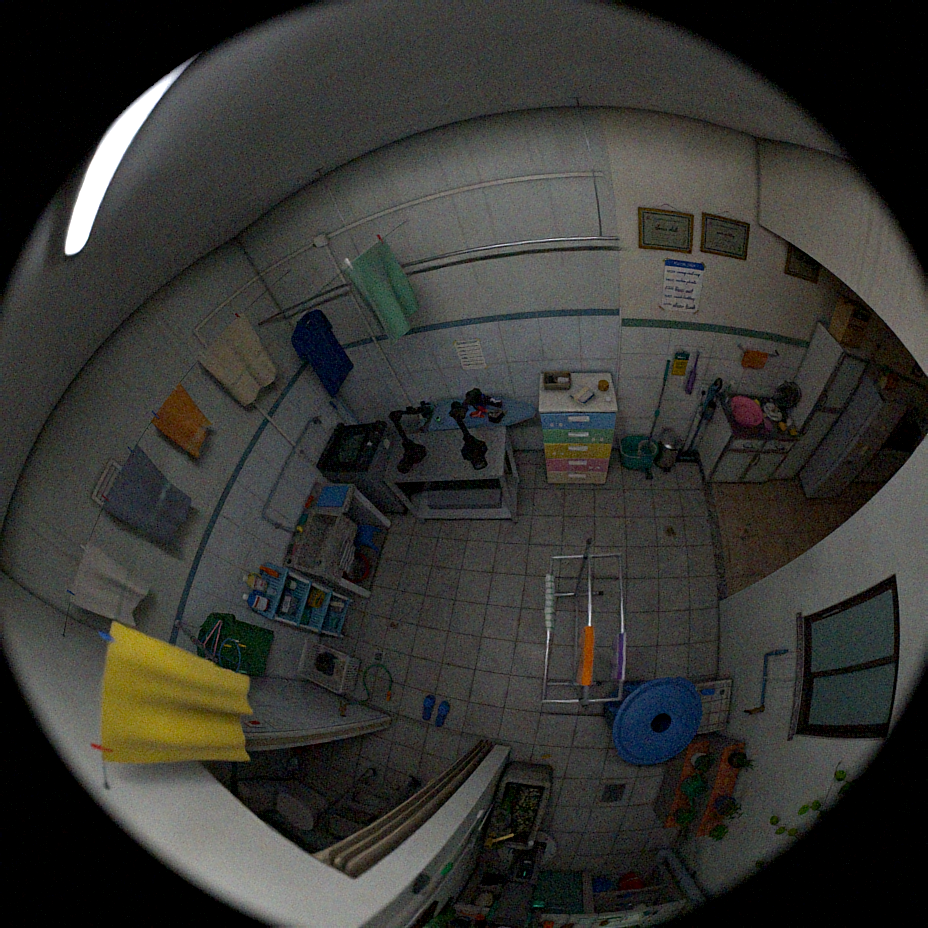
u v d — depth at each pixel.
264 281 1.973
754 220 0.868
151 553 1.237
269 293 2.075
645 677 1.837
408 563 3.005
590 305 1.869
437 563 2.929
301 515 2.637
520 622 2.416
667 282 1.533
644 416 2.621
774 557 1.905
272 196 1.062
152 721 0.297
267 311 2.102
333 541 2.421
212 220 0.747
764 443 1.864
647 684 1.329
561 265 1.670
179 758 0.306
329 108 0.337
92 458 0.845
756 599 1.373
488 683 2.172
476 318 2.157
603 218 1.314
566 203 1.296
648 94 0.368
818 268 0.798
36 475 0.429
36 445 0.423
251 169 0.494
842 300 0.752
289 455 2.527
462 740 1.909
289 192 1.219
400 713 2.146
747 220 0.898
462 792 0.958
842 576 0.604
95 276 0.257
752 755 0.701
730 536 2.207
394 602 2.798
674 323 1.770
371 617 2.757
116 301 0.561
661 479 2.762
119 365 0.961
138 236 0.317
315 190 1.319
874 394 0.841
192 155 0.192
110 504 0.821
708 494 2.502
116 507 0.855
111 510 0.827
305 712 1.543
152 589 1.194
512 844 0.992
